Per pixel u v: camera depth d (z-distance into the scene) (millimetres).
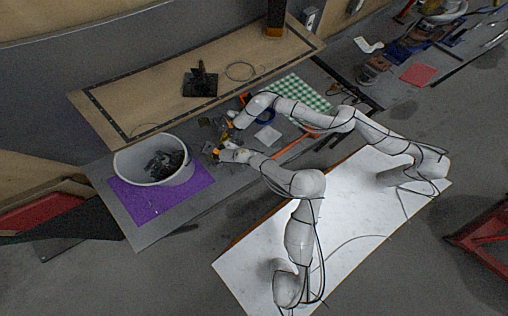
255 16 916
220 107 1277
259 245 1010
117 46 717
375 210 1082
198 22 795
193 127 1222
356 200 1098
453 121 2293
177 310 1654
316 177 598
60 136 901
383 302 1701
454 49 1453
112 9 656
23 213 1077
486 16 1544
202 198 1072
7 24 591
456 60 1422
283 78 1366
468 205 1981
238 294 942
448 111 2337
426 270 1787
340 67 1405
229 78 805
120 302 1672
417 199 1108
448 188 2032
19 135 818
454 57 1431
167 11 712
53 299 1686
